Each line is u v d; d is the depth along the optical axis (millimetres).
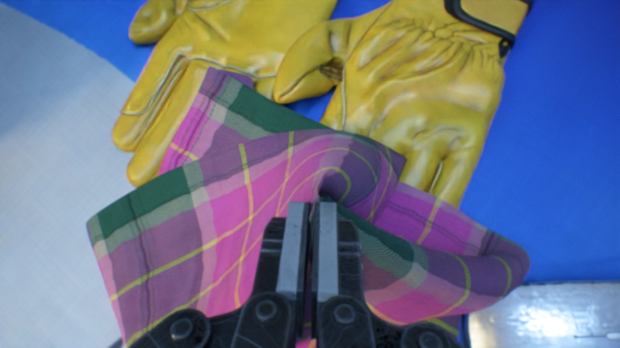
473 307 180
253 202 206
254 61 246
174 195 228
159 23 266
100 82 280
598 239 223
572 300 197
